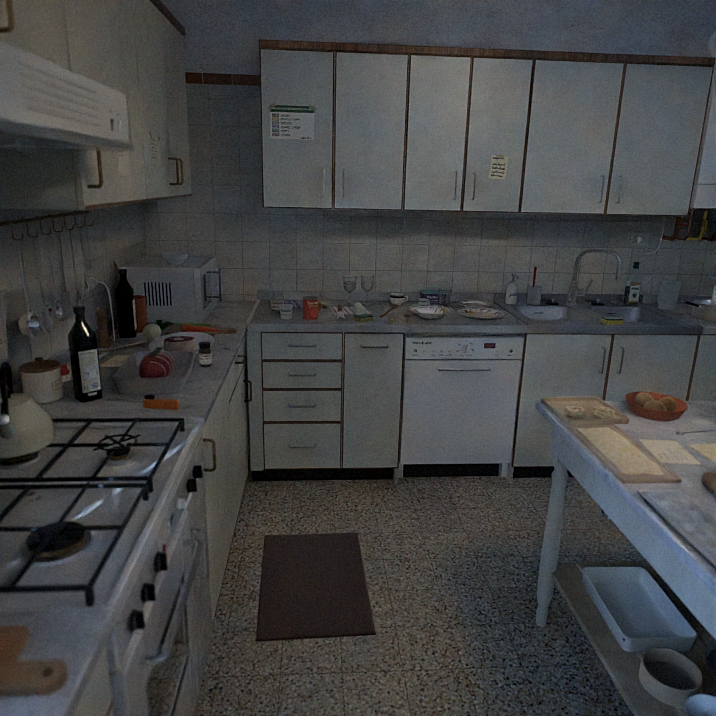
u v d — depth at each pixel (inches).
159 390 74.92
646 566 84.25
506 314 120.55
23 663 32.74
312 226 131.08
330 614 86.69
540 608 84.91
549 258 136.64
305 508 114.88
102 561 41.63
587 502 119.52
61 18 55.50
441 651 80.65
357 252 133.33
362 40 121.41
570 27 123.34
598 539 107.09
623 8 123.01
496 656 80.02
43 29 51.85
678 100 116.04
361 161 115.26
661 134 117.63
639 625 72.65
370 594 91.43
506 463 126.53
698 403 80.13
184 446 61.99
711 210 136.05
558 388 120.23
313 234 131.58
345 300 134.97
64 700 31.25
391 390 117.94
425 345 115.73
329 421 118.86
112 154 69.52
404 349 117.94
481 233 134.00
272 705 71.76
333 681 75.40
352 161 115.15
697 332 117.93
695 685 63.68
